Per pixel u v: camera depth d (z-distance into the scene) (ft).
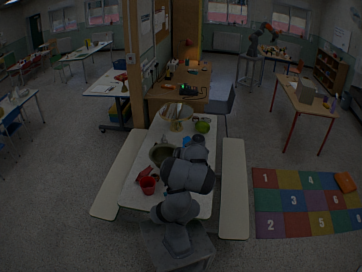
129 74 6.865
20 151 8.661
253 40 11.849
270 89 14.068
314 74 17.076
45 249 4.982
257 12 17.298
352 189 6.452
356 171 7.501
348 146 9.010
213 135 6.252
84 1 18.656
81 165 8.156
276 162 8.329
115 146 9.155
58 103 12.535
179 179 2.542
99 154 8.721
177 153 3.369
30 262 4.441
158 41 8.428
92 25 20.794
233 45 19.569
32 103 12.805
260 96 13.097
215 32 19.106
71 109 11.822
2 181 6.956
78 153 8.732
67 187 7.180
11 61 19.167
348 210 5.889
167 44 10.342
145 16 6.451
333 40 13.957
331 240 5.102
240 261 5.108
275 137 9.683
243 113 11.366
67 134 9.829
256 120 10.836
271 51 12.929
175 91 7.948
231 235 4.595
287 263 4.819
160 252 3.812
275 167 8.101
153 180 4.554
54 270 4.466
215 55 20.113
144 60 7.173
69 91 13.937
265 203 6.701
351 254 4.402
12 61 19.351
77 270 4.649
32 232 5.372
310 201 6.550
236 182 5.945
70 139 9.511
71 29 21.362
